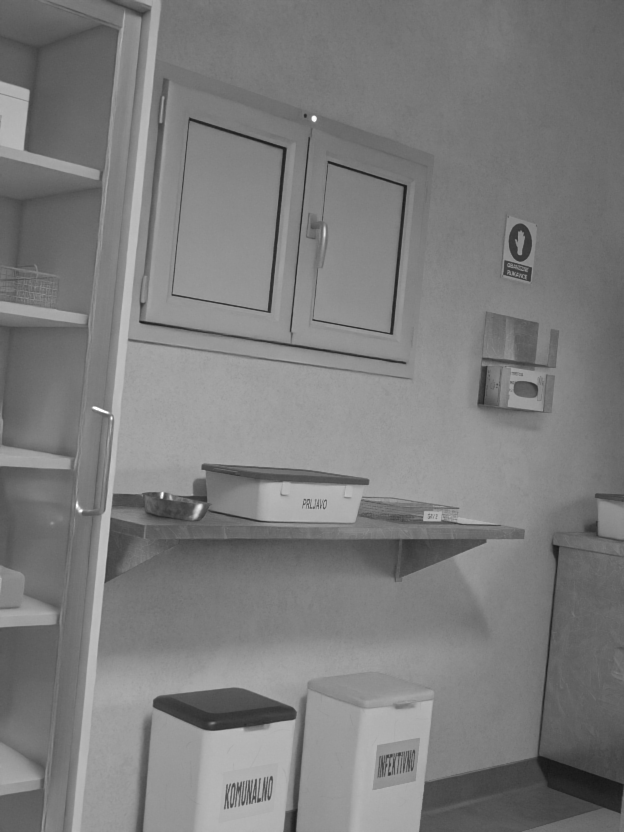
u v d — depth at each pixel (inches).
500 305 144.18
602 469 162.04
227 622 117.25
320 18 120.76
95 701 107.00
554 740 152.08
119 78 85.01
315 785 119.62
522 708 152.66
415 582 136.50
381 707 116.49
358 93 125.19
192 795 102.50
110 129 84.94
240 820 104.65
